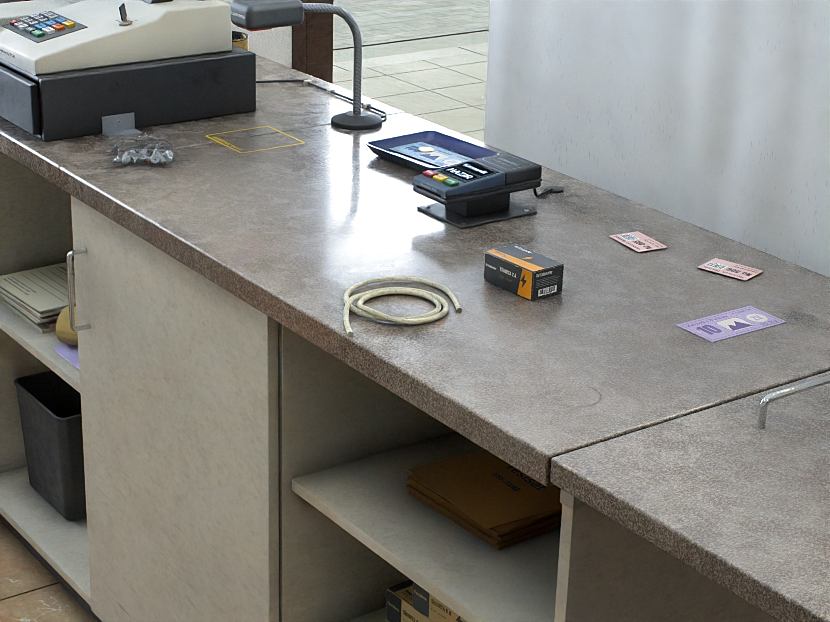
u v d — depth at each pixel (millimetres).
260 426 2279
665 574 1900
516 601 2025
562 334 2032
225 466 2391
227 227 2372
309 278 2189
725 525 1594
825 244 2343
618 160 2668
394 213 2451
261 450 2290
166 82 2845
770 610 1496
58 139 2762
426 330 2032
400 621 2341
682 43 2501
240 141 2786
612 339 2021
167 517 2593
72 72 2763
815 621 1453
